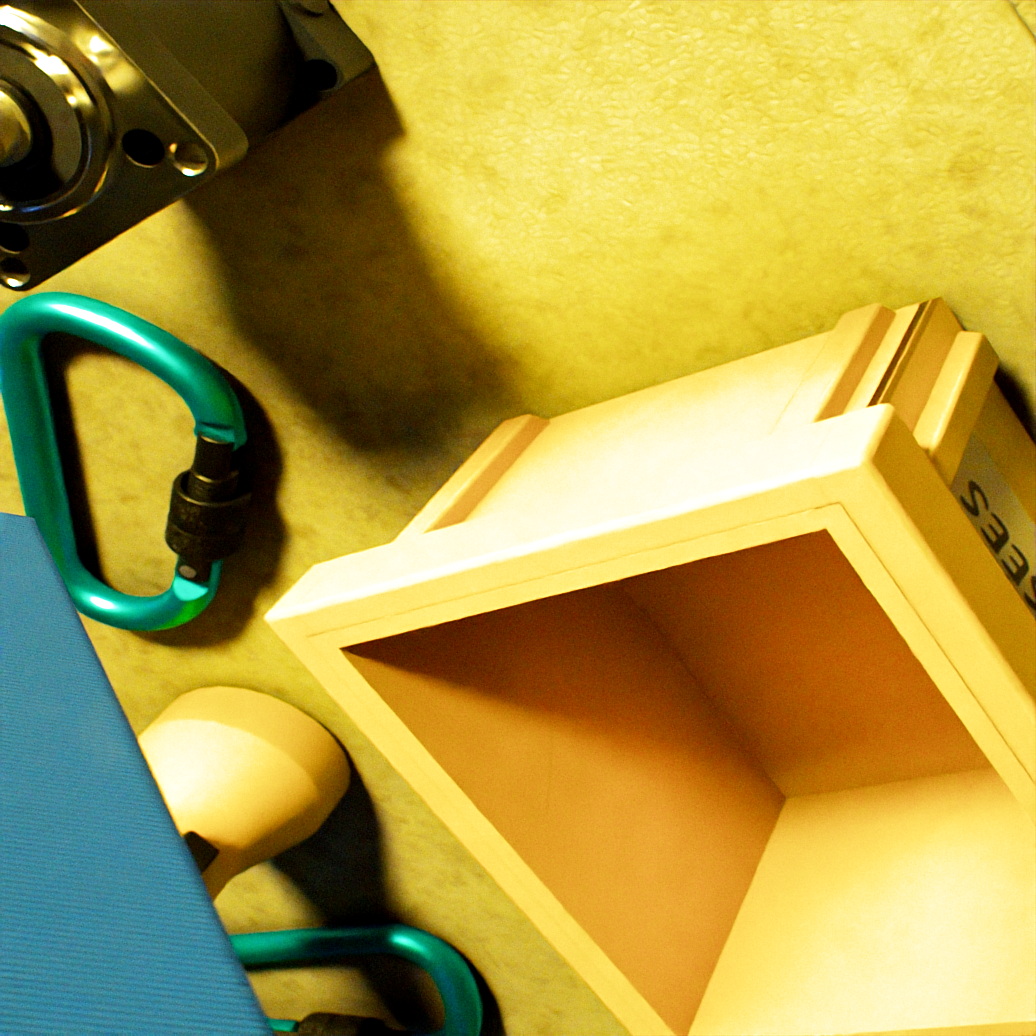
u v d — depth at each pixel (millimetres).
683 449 294
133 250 366
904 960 326
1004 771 262
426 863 469
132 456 406
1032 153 289
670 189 315
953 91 287
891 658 362
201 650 443
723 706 387
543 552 265
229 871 418
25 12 262
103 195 279
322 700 439
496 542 274
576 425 339
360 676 297
